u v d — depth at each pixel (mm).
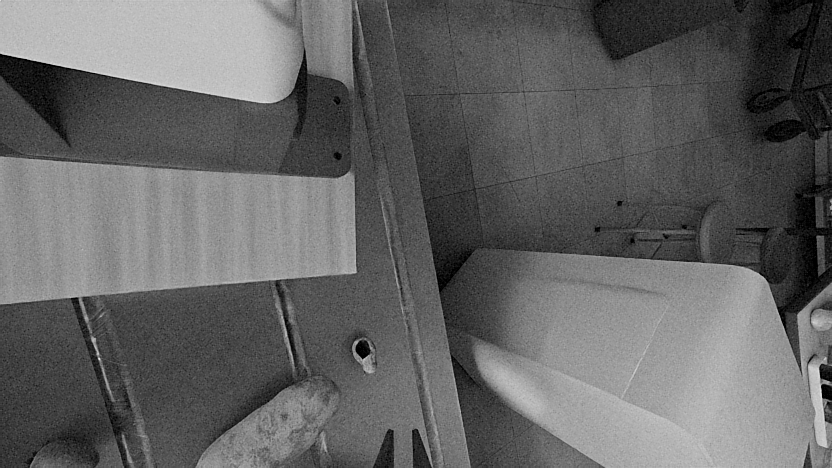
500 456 1549
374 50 289
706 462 581
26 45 63
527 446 1639
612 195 1959
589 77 1826
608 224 1945
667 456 666
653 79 2151
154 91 86
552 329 843
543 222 1664
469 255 1433
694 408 570
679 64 2306
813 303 1221
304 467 266
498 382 1175
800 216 3601
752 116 2936
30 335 191
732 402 605
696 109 2448
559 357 771
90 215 186
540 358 800
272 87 81
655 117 2177
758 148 3024
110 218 190
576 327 804
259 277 228
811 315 1204
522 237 1592
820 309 1204
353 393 285
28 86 74
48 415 195
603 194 1914
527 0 1576
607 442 842
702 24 1587
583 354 741
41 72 77
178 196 205
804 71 2594
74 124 86
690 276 735
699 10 1553
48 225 178
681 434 572
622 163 2004
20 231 174
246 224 224
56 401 197
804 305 1184
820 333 1251
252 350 245
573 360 744
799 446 772
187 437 227
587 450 1007
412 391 314
